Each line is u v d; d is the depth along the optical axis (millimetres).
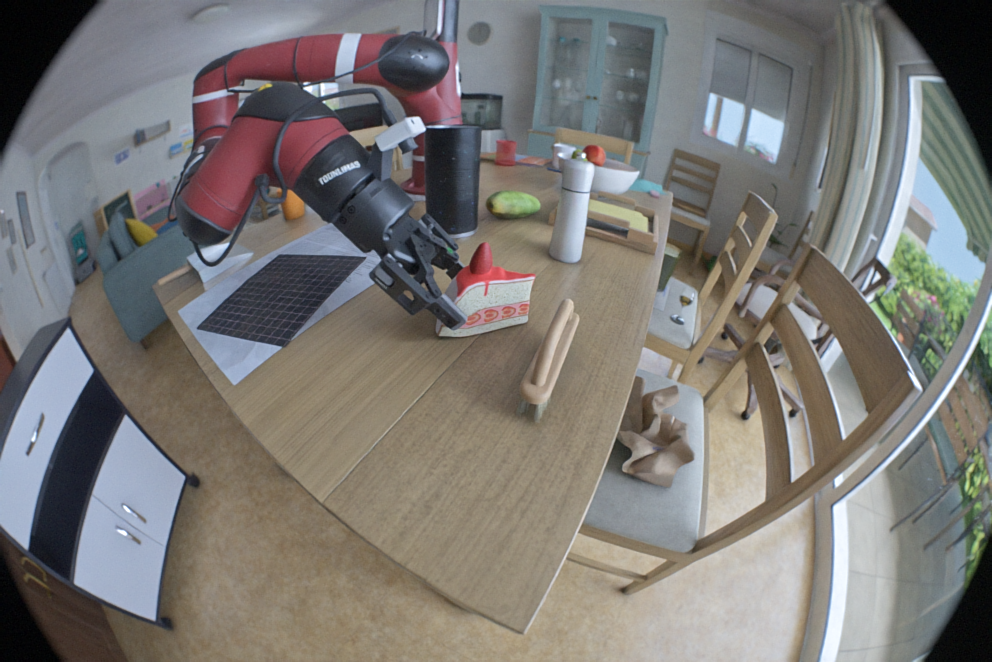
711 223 2351
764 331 538
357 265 485
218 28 1310
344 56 362
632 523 485
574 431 282
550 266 508
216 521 766
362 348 347
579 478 248
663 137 2137
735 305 1179
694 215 2008
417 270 321
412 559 194
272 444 248
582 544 862
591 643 632
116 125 1455
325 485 228
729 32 1191
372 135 1259
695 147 2040
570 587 763
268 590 652
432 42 408
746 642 529
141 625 345
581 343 371
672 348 905
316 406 284
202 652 408
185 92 2247
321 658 540
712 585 713
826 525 716
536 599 177
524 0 1777
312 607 650
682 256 2526
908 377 139
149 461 594
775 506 313
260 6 1299
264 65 314
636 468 545
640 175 2135
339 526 855
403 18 2268
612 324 403
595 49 1675
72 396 313
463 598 176
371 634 626
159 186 2694
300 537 804
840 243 944
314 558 764
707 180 2116
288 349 339
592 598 735
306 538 806
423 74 441
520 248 553
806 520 808
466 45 2312
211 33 1331
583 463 258
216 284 453
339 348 345
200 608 522
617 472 558
